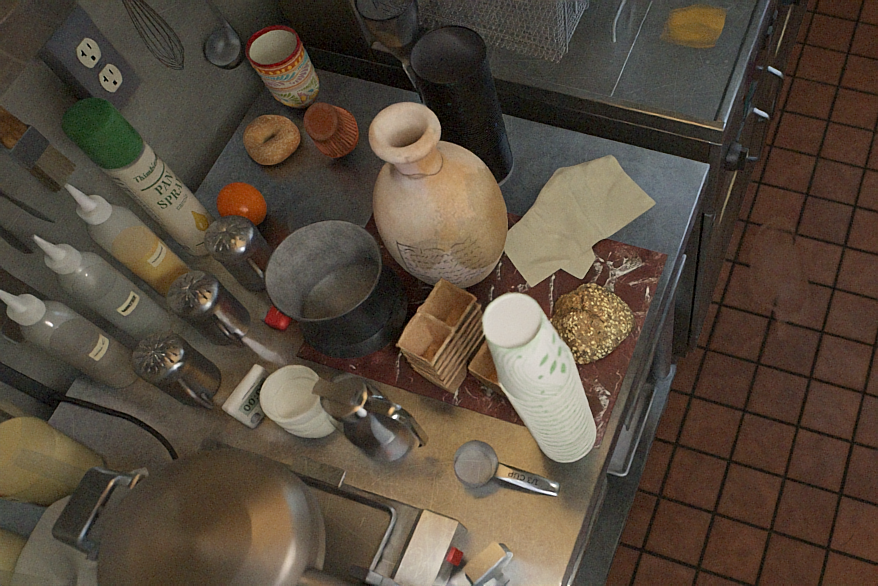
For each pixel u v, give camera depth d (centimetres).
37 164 88.5
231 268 96.1
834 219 211.3
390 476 91.1
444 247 85.2
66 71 89.5
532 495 89.6
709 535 179.5
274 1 122.0
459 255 86.9
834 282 204.0
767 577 175.3
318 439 93.1
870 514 180.0
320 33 115.8
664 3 118.9
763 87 151.4
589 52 115.4
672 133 111.0
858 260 206.1
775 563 176.4
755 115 155.0
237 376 96.7
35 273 95.9
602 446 91.6
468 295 86.2
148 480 69.1
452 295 88.4
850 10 240.5
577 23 111.8
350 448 92.6
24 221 92.5
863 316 199.8
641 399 165.5
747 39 113.3
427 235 83.8
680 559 177.5
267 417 94.5
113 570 65.8
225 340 97.2
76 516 71.1
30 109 89.4
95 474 72.6
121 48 98.4
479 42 91.3
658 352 154.8
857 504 181.0
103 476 72.5
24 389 98.8
